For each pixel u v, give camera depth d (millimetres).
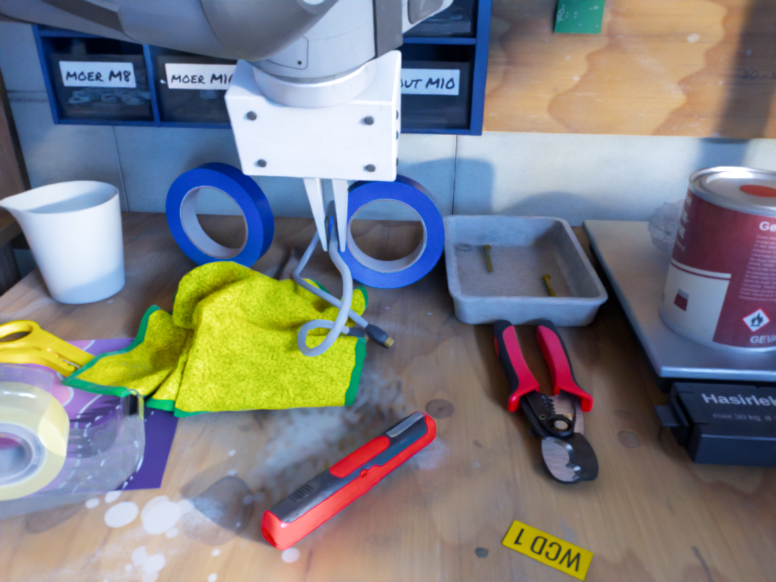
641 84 759
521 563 390
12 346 573
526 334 616
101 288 659
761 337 508
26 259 939
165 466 456
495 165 833
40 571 382
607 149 815
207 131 835
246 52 245
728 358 509
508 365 545
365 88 384
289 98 371
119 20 238
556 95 771
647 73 753
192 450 473
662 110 771
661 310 565
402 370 563
